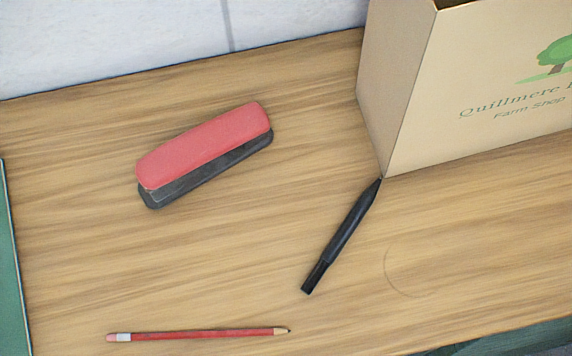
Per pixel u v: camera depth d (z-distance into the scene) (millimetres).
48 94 769
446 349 936
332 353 673
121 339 675
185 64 777
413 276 695
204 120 755
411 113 587
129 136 751
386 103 636
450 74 537
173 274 701
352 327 680
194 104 761
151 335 675
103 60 745
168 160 677
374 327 680
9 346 667
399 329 679
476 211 715
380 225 713
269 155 740
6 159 746
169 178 676
